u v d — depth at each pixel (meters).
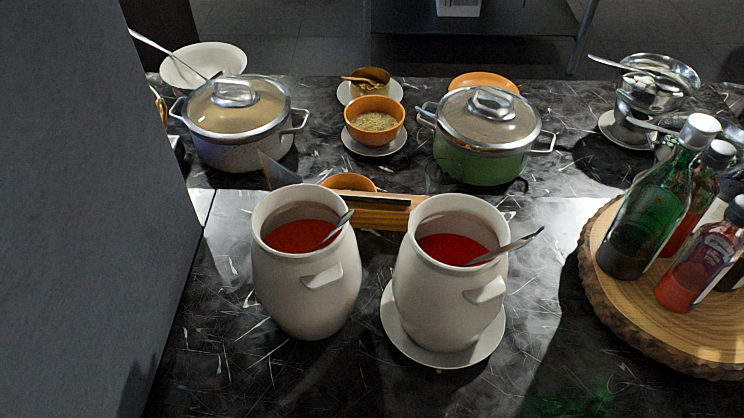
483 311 0.536
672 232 0.568
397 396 0.583
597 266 0.649
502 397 0.583
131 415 0.546
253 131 1.064
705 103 1.326
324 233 0.615
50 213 0.403
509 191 1.111
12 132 0.359
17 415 0.371
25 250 0.375
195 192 0.801
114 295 0.504
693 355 0.568
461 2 2.713
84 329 0.454
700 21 3.204
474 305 0.523
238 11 3.286
